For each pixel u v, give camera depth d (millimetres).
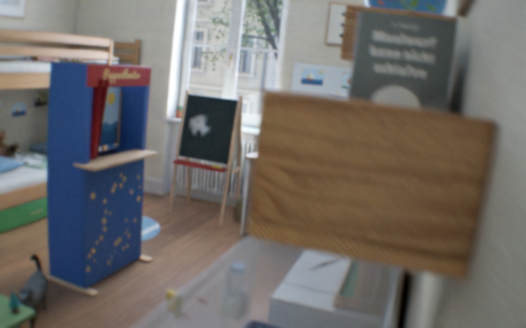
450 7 1617
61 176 2678
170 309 807
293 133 441
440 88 737
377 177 422
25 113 4665
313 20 4298
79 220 2679
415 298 1099
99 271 2877
